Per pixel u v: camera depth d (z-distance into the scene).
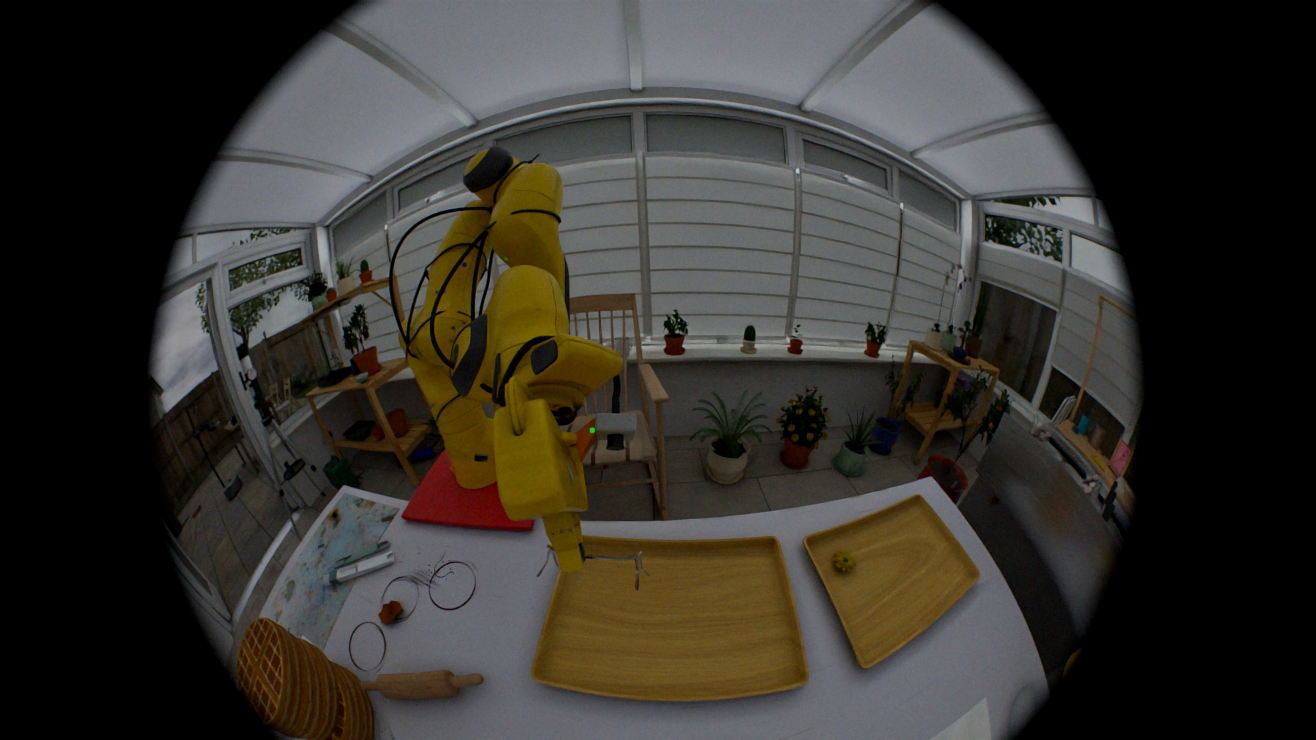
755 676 0.238
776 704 0.196
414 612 0.287
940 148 0.586
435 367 0.463
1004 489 0.289
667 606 0.350
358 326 1.054
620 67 0.717
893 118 0.619
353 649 0.174
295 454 1.028
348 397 1.676
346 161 0.610
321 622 0.176
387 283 1.172
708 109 1.006
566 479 0.180
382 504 0.485
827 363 1.657
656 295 1.594
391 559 0.356
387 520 0.446
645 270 1.536
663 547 0.438
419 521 0.455
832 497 1.328
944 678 0.110
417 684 0.162
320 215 0.915
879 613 0.264
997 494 0.310
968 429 1.395
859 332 1.657
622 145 1.163
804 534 0.435
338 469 1.204
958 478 0.895
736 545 0.428
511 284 0.258
